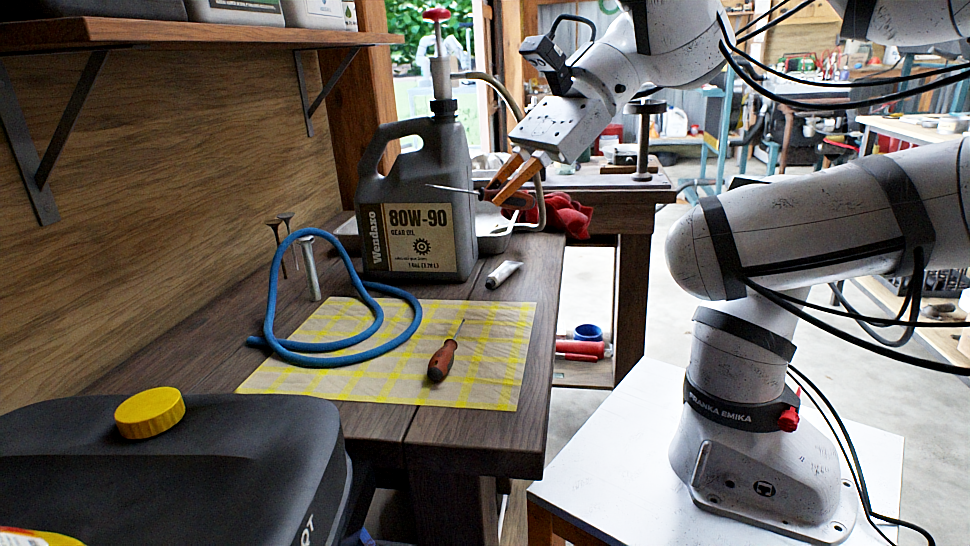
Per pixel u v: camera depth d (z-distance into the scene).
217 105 0.896
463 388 0.612
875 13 0.444
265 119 1.032
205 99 0.868
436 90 0.817
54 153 0.578
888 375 1.988
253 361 0.693
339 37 0.863
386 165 1.336
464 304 0.816
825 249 0.480
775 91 3.435
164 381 0.660
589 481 0.698
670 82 0.644
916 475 1.538
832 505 0.609
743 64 3.549
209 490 0.385
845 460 0.709
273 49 1.055
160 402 0.434
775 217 0.495
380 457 0.547
